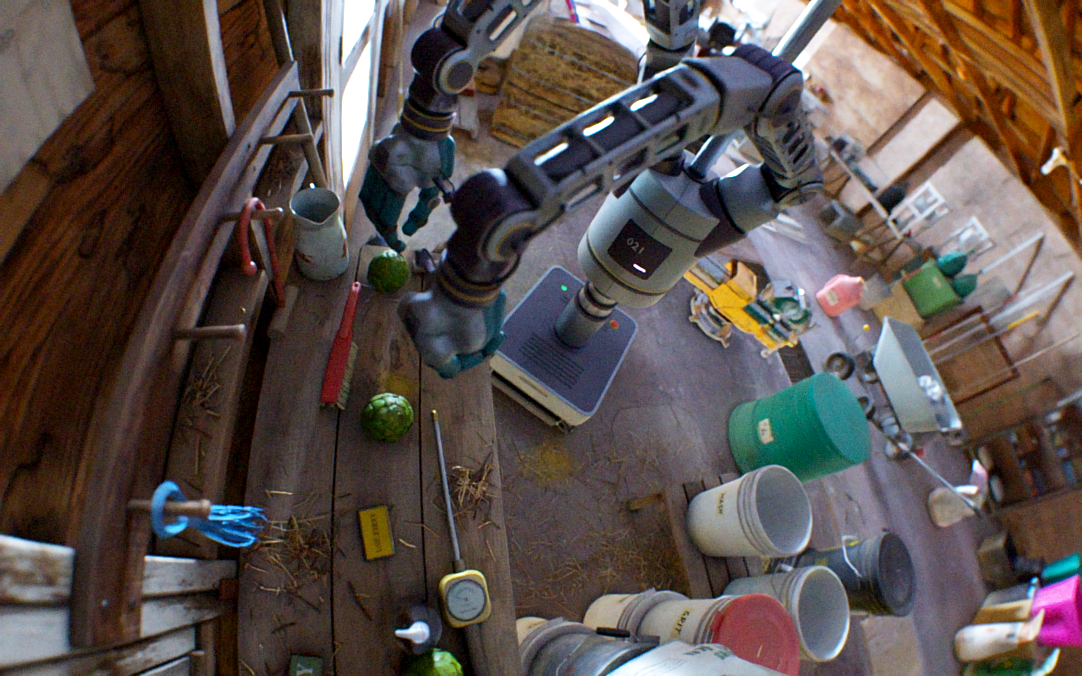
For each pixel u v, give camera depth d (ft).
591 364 5.329
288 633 1.641
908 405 7.306
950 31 5.421
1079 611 5.165
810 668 4.994
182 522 0.955
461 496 2.376
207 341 1.867
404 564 2.059
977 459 10.840
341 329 2.405
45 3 0.441
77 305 0.908
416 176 1.925
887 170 15.431
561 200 1.234
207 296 1.943
